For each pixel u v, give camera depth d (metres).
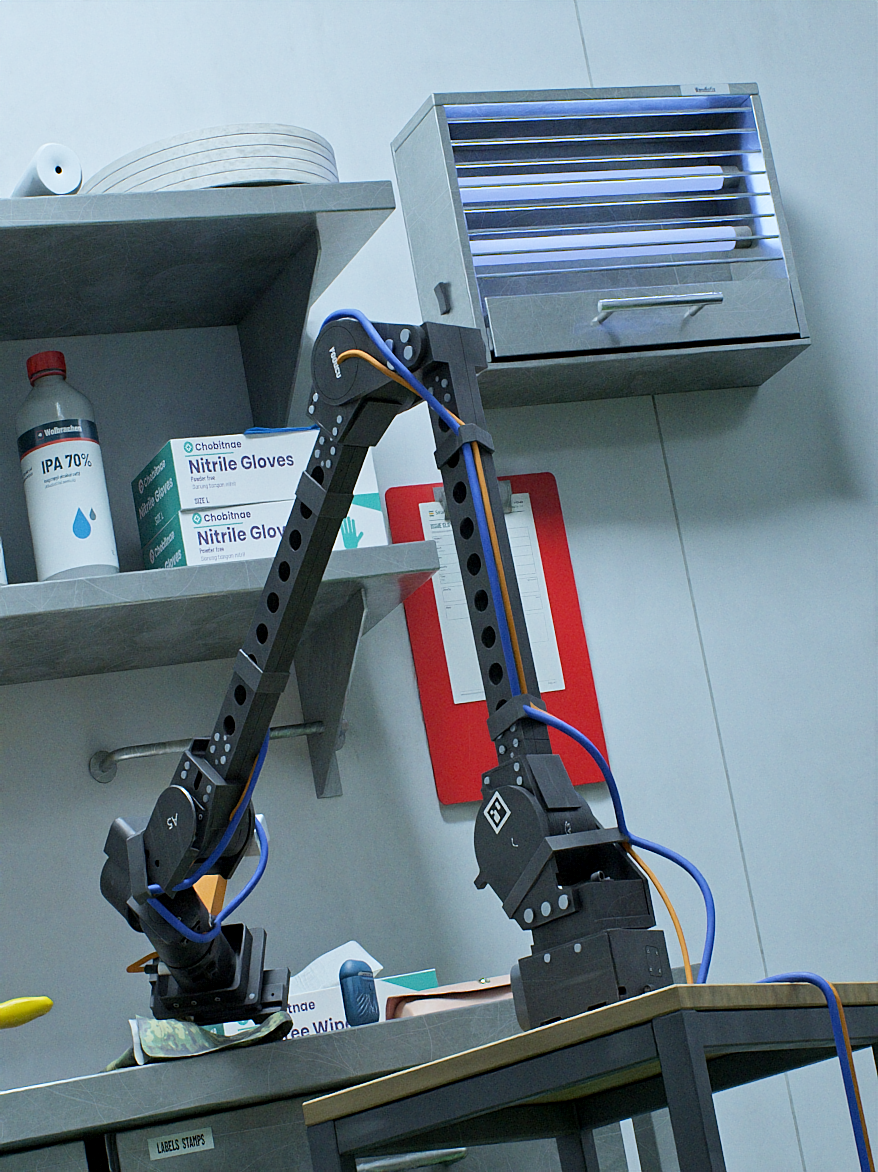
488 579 2.493
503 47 3.810
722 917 3.627
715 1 3.966
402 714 3.519
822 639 3.786
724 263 3.712
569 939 2.401
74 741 3.345
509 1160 2.775
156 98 3.588
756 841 3.673
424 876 3.479
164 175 3.256
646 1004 2.171
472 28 3.798
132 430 3.468
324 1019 3.170
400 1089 2.271
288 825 3.425
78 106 3.543
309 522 2.638
